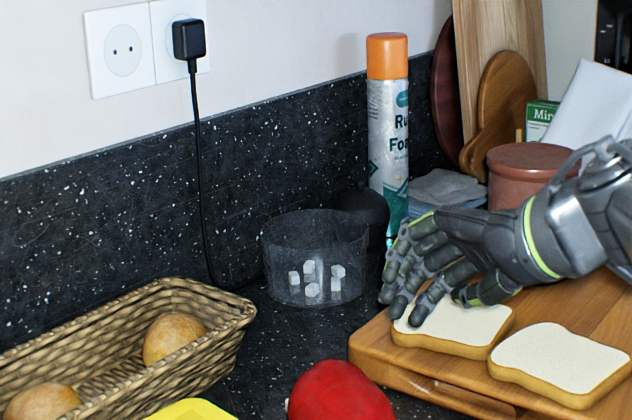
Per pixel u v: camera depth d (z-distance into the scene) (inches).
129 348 36.95
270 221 45.71
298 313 41.18
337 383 29.37
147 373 31.32
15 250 34.40
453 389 33.57
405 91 47.55
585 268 24.39
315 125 47.25
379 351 34.62
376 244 47.12
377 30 51.17
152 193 39.28
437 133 55.39
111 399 30.06
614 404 30.55
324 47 47.75
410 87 53.63
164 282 38.58
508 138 57.82
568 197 24.14
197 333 35.59
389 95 47.09
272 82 45.03
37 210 34.87
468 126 55.63
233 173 43.03
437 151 57.22
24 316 35.20
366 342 35.24
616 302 37.72
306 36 46.47
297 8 45.57
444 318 35.73
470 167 54.42
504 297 28.22
